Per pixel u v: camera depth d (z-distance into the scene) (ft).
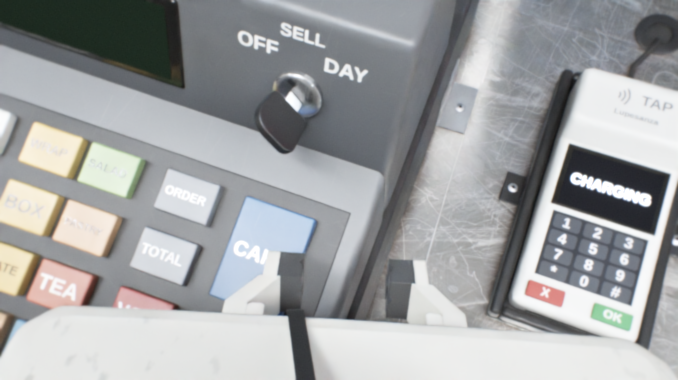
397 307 0.853
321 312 1.055
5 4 1.092
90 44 1.090
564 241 1.486
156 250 1.070
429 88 1.287
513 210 1.628
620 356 0.706
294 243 1.051
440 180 1.658
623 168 1.523
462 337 0.714
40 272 1.082
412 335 0.712
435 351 0.695
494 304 1.483
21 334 0.686
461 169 1.666
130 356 0.667
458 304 1.556
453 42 1.390
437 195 1.645
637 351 0.713
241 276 1.051
